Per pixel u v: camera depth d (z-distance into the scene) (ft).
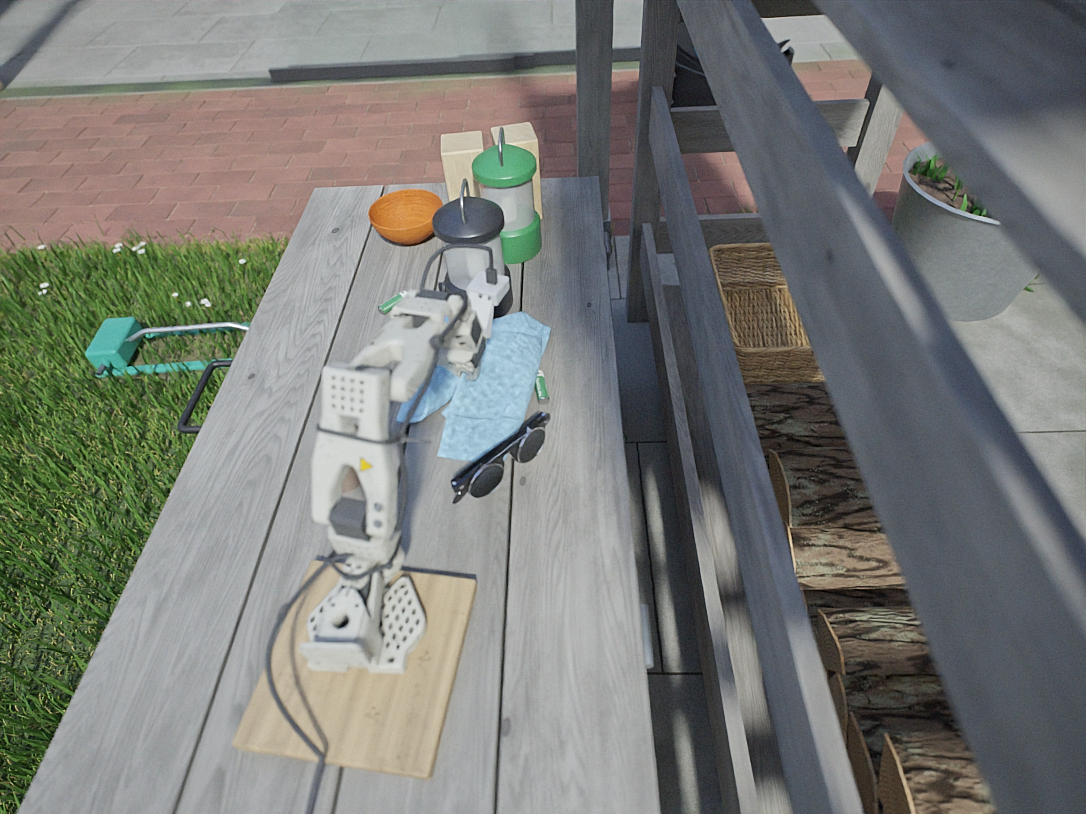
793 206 1.573
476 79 9.105
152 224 6.930
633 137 7.730
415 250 3.403
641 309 5.383
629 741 1.780
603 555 2.162
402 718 1.799
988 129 0.980
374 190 3.837
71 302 6.076
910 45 1.206
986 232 4.604
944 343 1.012
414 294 2.086
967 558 0.914
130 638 2.049
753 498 1.995
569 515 2.272
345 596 1.791
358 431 1.683
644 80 3.996
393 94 8.893
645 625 2.050
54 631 3.894
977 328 5.241
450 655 1.910
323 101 8.849
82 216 7.113
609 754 1.761
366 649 1.746
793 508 2.868
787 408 3.768
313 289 3.219
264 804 1.722
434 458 2.471
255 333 3.015
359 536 1.786
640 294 5.263
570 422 2.558
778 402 3.792
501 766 1.754
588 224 3.487
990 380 4.861
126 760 1.812
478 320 2.210
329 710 1.823
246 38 10.660
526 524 2.256
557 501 2.313
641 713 1.826
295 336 2.987
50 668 3.744
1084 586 0.740
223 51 10.306
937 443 0.980
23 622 3.943
